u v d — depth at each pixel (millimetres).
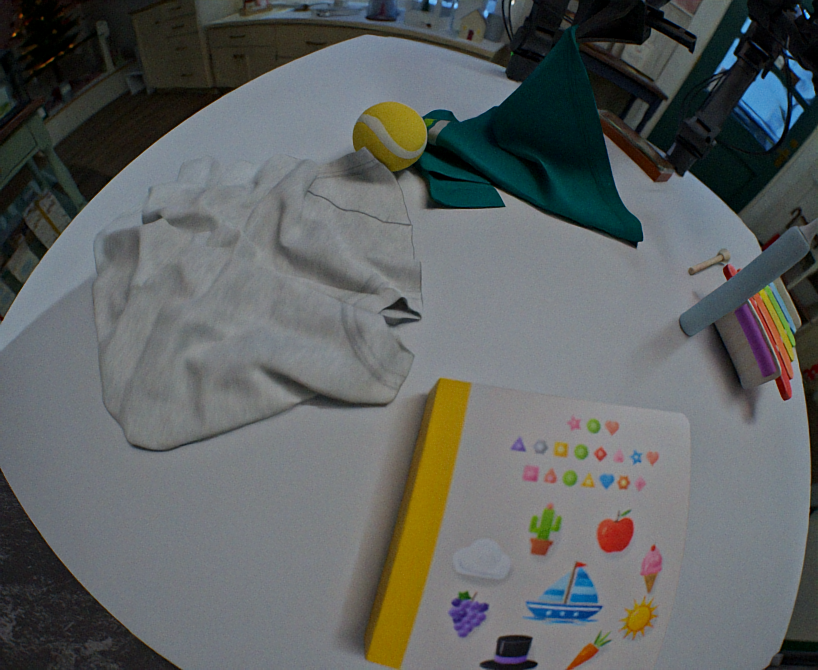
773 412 243
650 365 231
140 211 215
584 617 94
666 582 92
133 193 227
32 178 1098
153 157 254
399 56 461
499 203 279
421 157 274
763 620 108
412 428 181
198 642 97
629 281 271
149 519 125
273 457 160
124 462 135
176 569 116
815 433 1250
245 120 298
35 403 126
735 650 97
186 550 124
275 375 160
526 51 432
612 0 137
